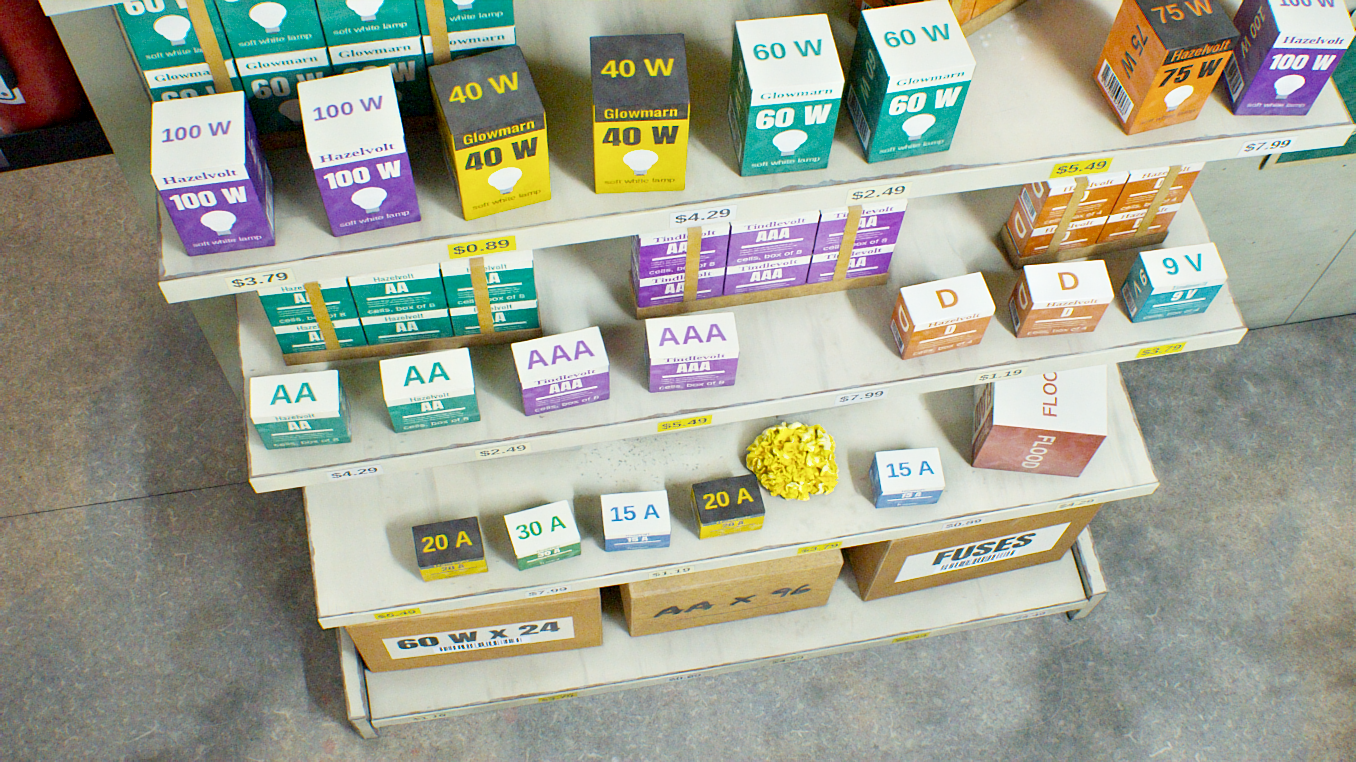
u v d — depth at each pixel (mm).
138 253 2454
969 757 2148
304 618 2199
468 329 1480
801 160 1216
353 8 1087
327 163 1099
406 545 1774
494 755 2125
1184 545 2302
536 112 1105
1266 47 1198
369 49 1132
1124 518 2318
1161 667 2216
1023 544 2059
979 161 1244
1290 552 2302
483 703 2057
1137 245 1586
